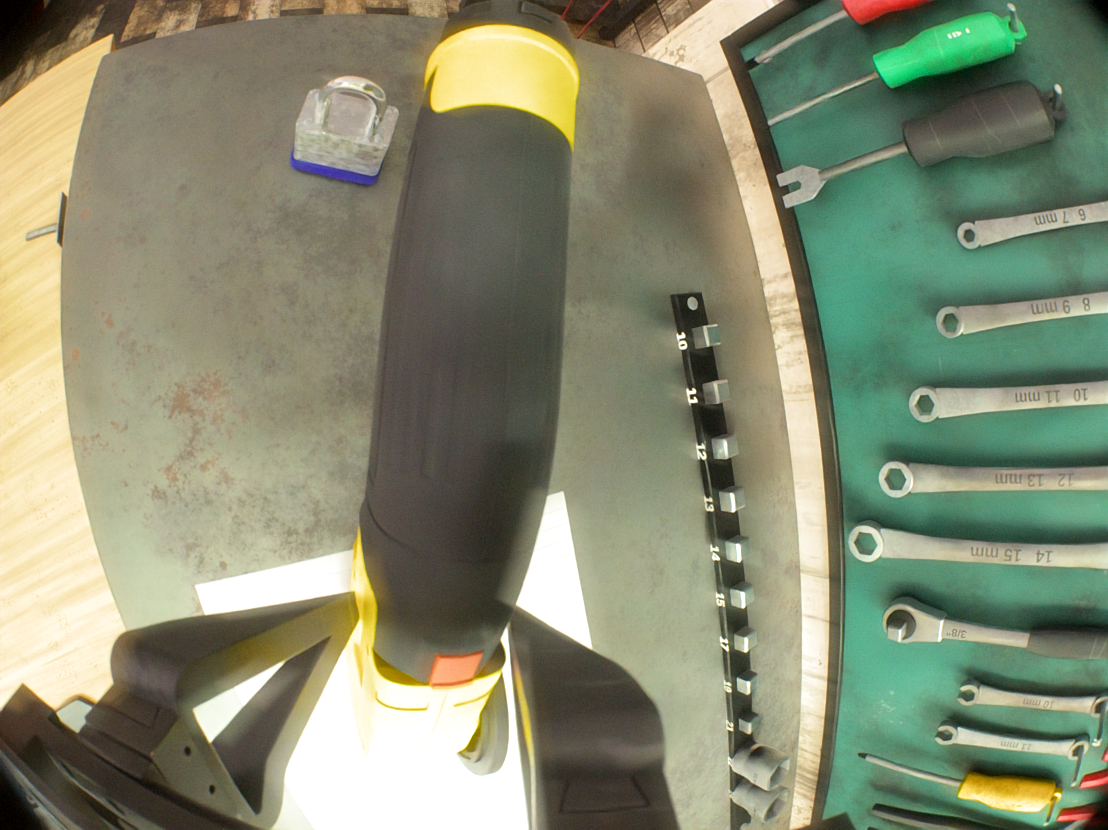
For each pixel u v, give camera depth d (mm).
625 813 51
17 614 185
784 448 340
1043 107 108
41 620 201
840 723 305
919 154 180
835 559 298
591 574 252
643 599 269
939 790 212
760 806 279
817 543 337
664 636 276
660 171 290
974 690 196
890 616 249
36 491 217
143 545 145
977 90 151
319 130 156
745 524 315
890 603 258
